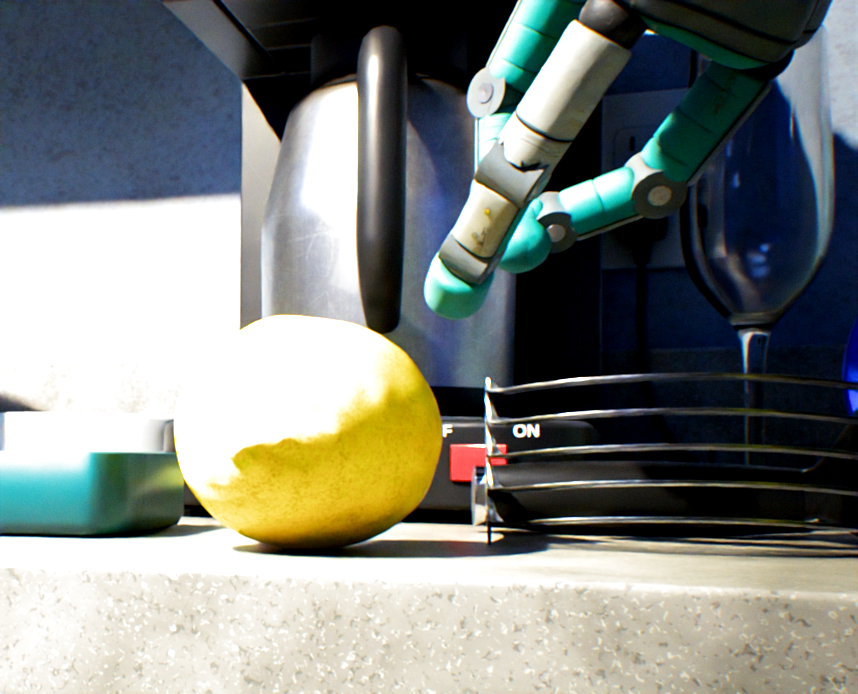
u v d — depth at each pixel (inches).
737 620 12.15
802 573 14.00
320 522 15.45
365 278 23.80
